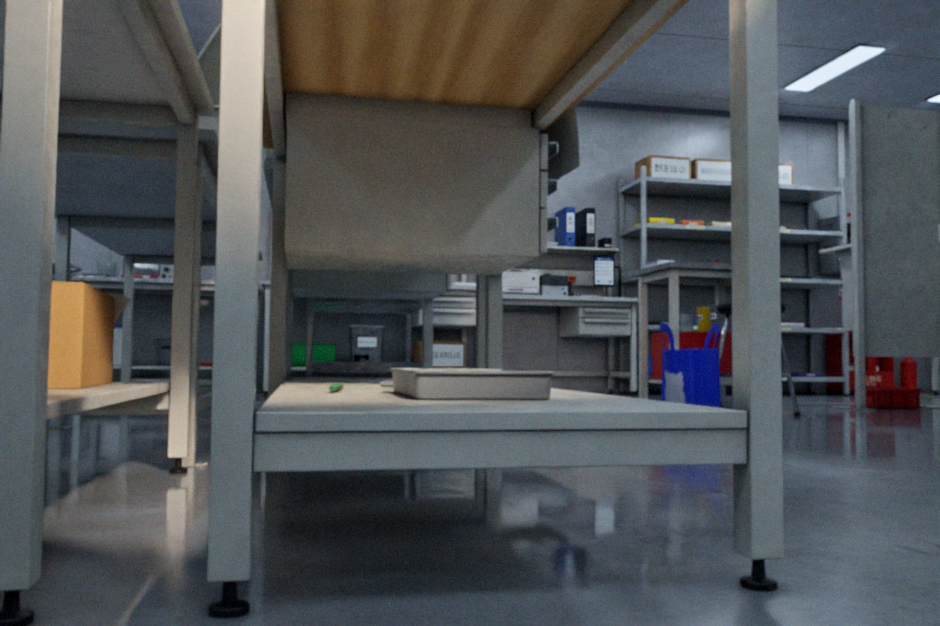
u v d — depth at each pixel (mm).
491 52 1513
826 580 964
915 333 4766
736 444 922
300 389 1456
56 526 1231
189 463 1930
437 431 857
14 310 779
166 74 1530
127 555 1054
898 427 3346
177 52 1527
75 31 1433
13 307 779
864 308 4709
